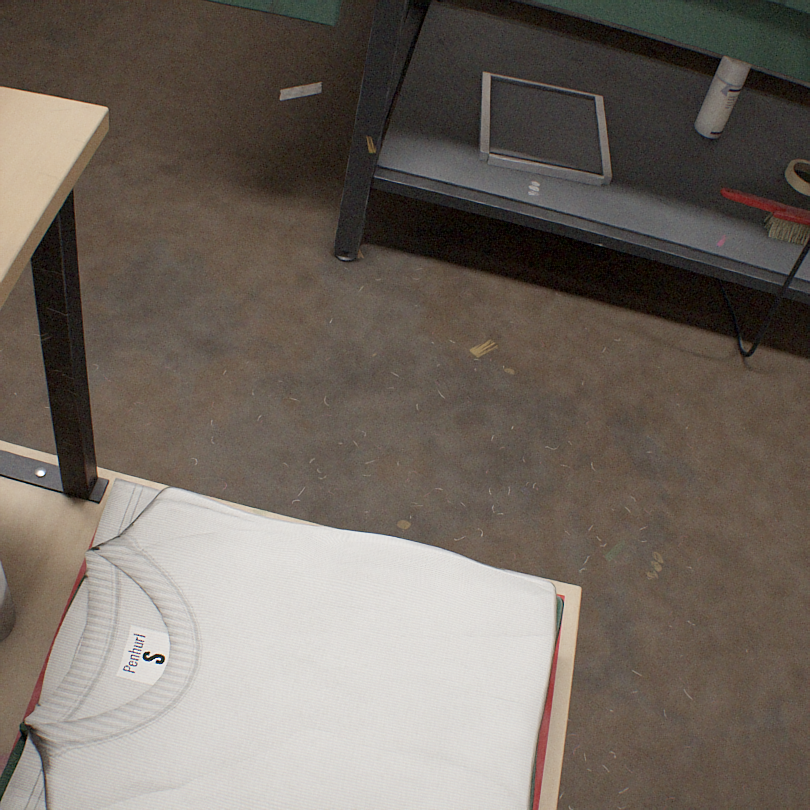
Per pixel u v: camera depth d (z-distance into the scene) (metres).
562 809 1.538
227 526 0.794
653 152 2.205
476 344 2.100
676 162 2.198
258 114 2.448
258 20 2.704
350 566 0.788
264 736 0.692
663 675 1.707
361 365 2.020
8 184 0.556
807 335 2.281
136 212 2.184
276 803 0.665
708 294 2.307
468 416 1.984
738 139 2.300
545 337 2.142
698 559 1.863
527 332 2.142
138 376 1.921
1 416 1.818
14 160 0.569
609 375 2.106
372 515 1.818
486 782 0.695
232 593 0.754
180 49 2.573
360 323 2.086
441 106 2.180
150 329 1.994
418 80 2.227
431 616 0.771
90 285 2.039
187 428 1.868
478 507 1.862
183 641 0.726
